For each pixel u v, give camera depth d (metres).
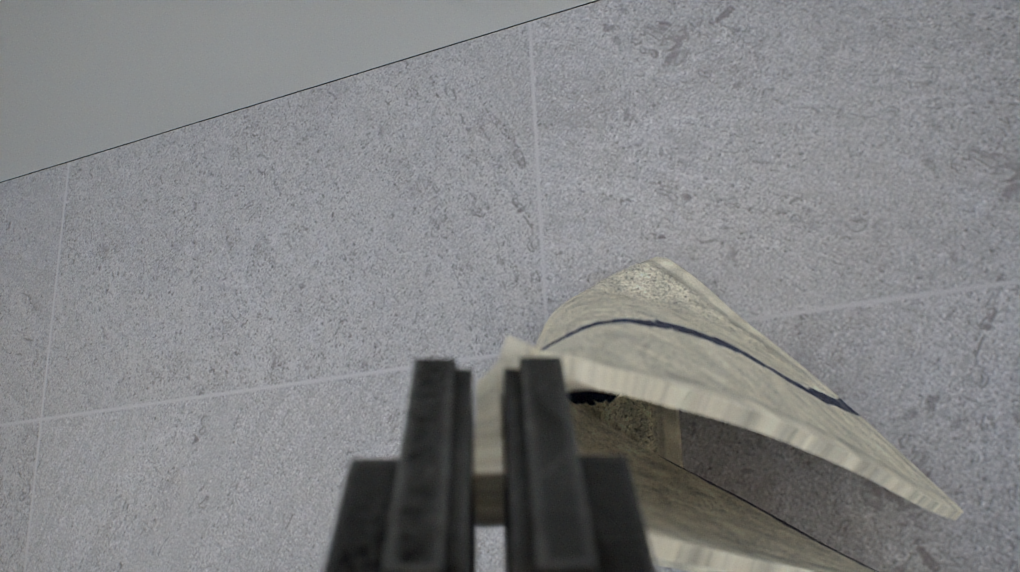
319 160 0.480
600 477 0.098
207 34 0.441
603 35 0.422
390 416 0.422
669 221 0.384
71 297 0.541
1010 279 0.322
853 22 0.370
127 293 0.520
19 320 0.557
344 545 0.087
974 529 0.308
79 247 0.549
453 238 0.431
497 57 0.446
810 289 0.352
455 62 0.456
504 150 0.430
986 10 0.348
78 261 0.546
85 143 0.549
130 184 0.542
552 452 0.088
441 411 0.095
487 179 0.430
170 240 0.515
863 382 0.335
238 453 0.456
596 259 0.395
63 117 0.516
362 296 0.446
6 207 0.591
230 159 0.510
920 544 0.314
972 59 0.346
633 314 0.231
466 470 0.087
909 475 0.270
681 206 0.384
